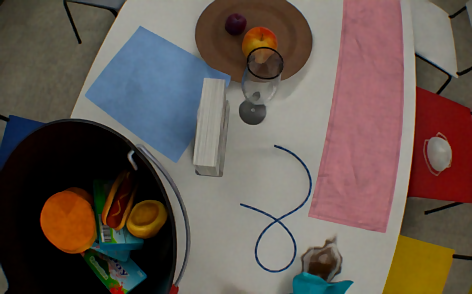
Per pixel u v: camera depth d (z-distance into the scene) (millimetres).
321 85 627
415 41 1007
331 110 614
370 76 637
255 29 575
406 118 619
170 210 346
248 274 540
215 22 642
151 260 535
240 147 593
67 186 520
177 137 593
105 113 601
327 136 602
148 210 464
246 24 612
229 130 600
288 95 619
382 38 664
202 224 559
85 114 599
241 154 590
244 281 537
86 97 607
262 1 657
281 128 603
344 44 653
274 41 574
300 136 601
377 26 672
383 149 600
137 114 601
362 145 600
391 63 649
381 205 573
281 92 620
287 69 615
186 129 596
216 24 644
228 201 570
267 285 536
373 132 607
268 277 539
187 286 531
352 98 623
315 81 629
